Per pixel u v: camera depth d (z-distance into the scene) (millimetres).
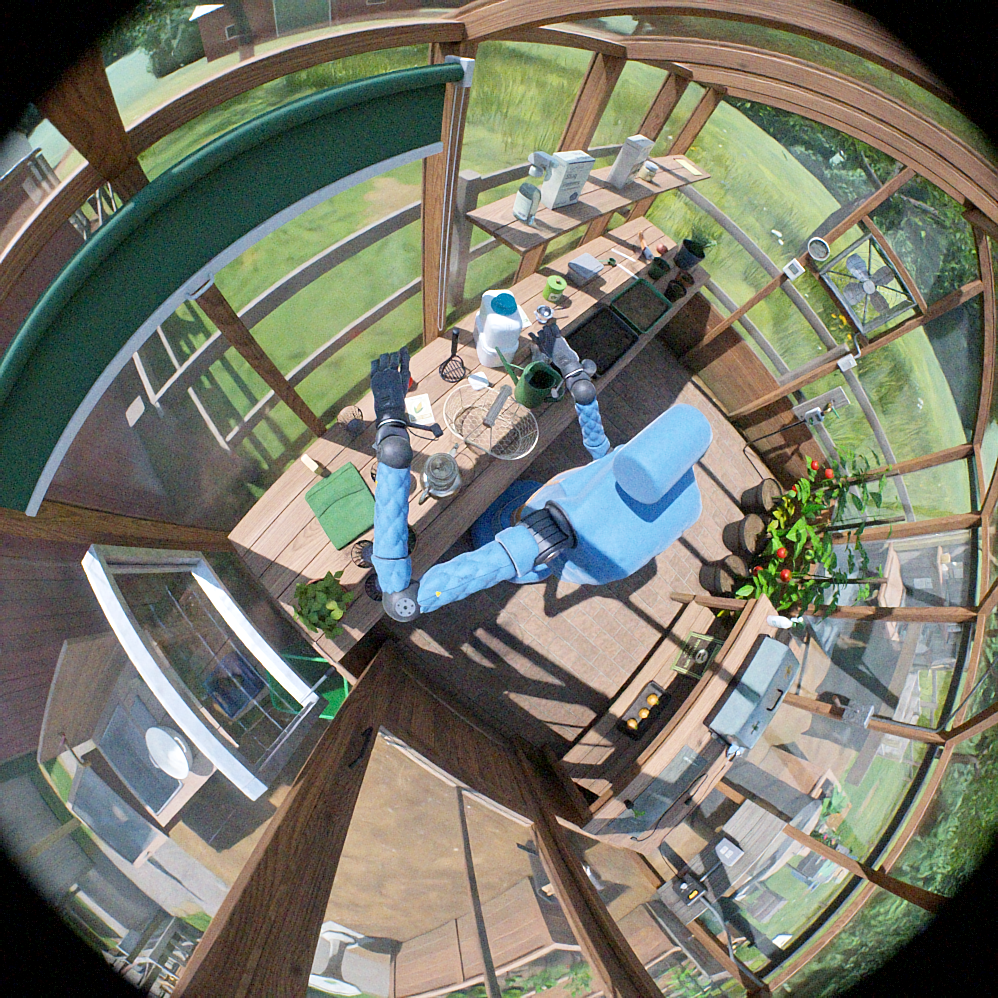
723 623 2139
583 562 769
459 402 1222
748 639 1276
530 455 1233
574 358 929
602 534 712
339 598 889
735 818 866
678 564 2137
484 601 1897
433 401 1207
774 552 1596
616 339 1344
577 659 1925
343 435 1134
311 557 1051
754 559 2254
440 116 381
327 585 854
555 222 780
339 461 1118
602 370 1303
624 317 1375
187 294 331
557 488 827
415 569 1105
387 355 684
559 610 1957
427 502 1147
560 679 1888
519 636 1895
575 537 729
